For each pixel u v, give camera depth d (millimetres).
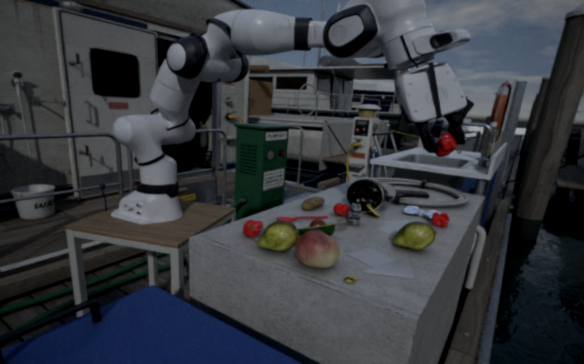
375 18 560
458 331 1383
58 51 2788
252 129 2418
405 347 507
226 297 720
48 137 1945
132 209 1078
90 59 2985
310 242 607
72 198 3262
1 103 2688
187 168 5023
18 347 532
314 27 739
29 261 1997
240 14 721
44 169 3035
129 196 1083
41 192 2621
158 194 1052
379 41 583
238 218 2676
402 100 584
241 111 4946
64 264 1758
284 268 623
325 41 624
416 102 572
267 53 749
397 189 1315
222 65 826
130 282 1830
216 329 600
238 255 673
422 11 544
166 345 554
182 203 1273
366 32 566
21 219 2650
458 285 1175
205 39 782
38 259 2027
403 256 703
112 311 634
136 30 3300
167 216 1074
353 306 544
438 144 612
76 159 3064
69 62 2848
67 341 551
